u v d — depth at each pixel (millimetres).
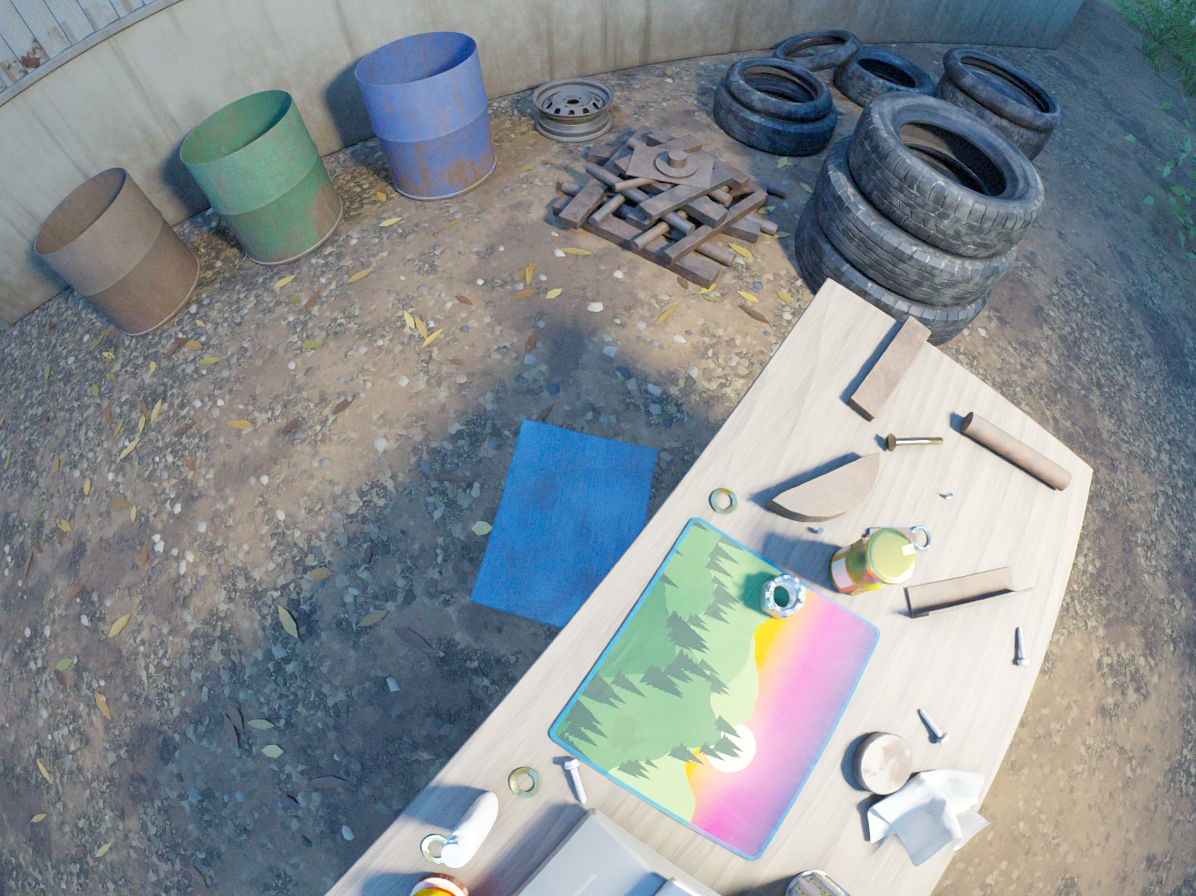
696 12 2167
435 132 1586
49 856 782
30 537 1236
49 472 1350
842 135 2100
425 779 1024
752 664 522
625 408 1456
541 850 437
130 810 902
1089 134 2459
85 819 863
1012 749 996
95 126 1337
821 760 472
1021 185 1147
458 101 1537
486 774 473
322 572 1238
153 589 1194
